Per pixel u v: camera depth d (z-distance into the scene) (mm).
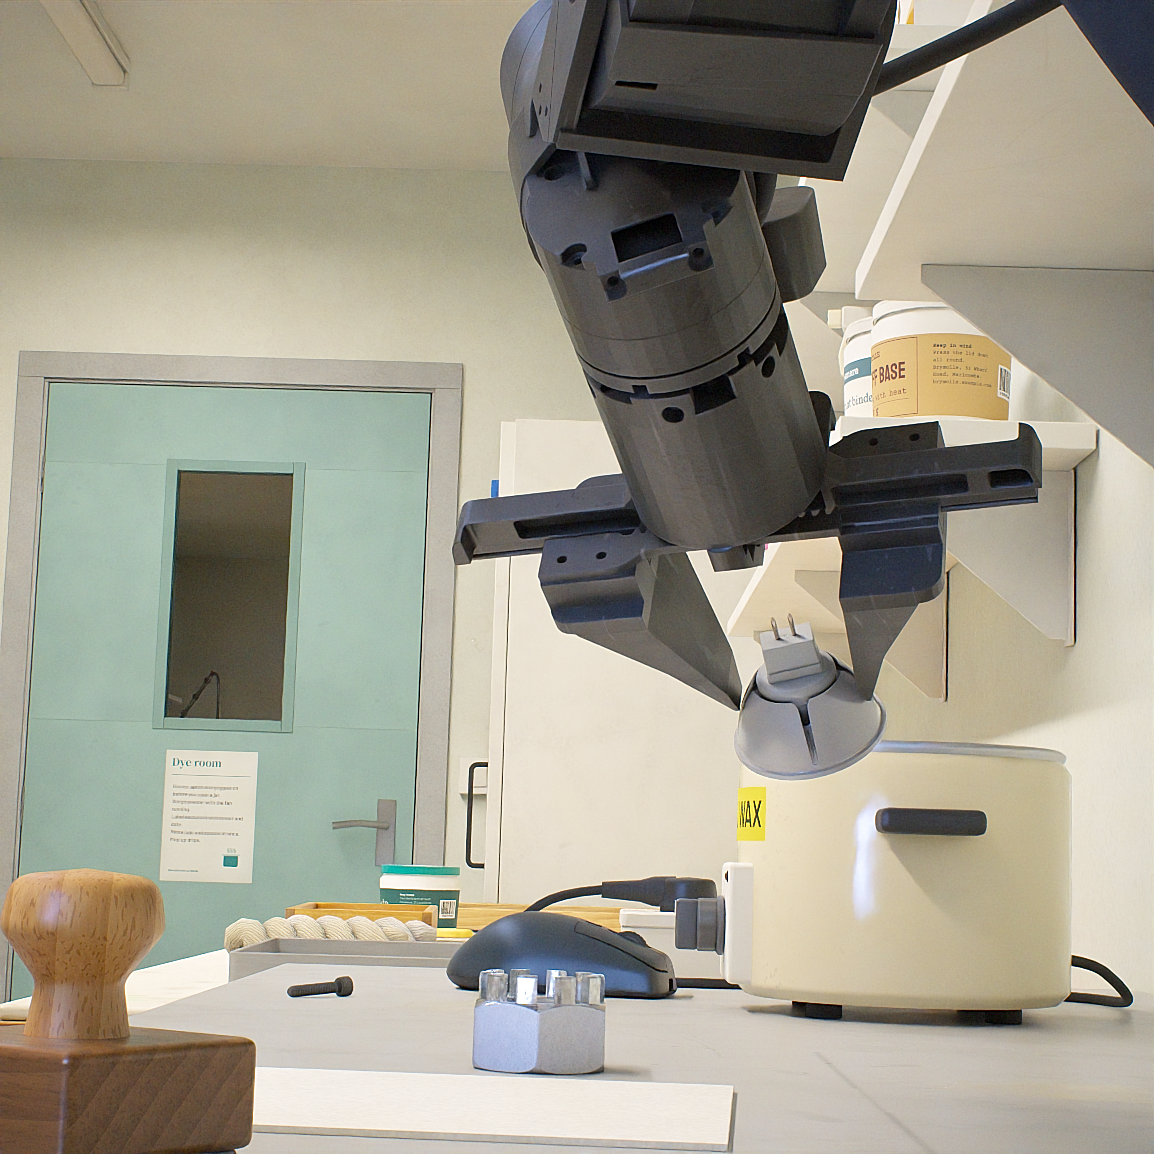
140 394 5172
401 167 5234
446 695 5063
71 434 5161
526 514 653
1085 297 1346
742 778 1132
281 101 4797
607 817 4321
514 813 4323
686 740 4339
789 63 508
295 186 5234
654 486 606
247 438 5156
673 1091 696
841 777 1068
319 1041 861
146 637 5098
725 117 527
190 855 5032
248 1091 512
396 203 5226
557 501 653
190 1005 1032
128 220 5226
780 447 599
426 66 4556
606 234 553
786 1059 846
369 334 5186
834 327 2205
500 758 4340
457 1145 568
